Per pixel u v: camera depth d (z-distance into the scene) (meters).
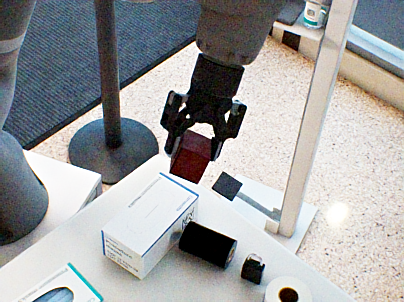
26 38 2.935
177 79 2.824
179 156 1.036
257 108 2.732
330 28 1.656
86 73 2.806
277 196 2.406
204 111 1.029
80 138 2.526
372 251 2.289
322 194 2.445
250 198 2.298
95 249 1.356
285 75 2.879
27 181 1.562
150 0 1.024
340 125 2.691
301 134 1.937
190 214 1.369
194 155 1.034
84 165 2.442
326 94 1.797
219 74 0.997
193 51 2.954
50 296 1.195
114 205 1.433
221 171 2.493
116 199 1.444
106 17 2.047
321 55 1.722
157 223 1.303
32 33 2.960
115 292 1.293
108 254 1.335
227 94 1.014
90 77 2.791
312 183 2.478
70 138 2.563
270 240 1.394
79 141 2.515
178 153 1.034
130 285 1.305
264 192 2.415
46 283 1.202
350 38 2.805
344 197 2.441
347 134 2.659
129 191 1.461
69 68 2.821
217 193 2.421
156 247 1.296
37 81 2.756
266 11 0.951
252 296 1.303
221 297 1.298
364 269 2.239
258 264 1.295
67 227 1.388
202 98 1.027
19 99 2.679
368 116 2.735
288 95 2.795
